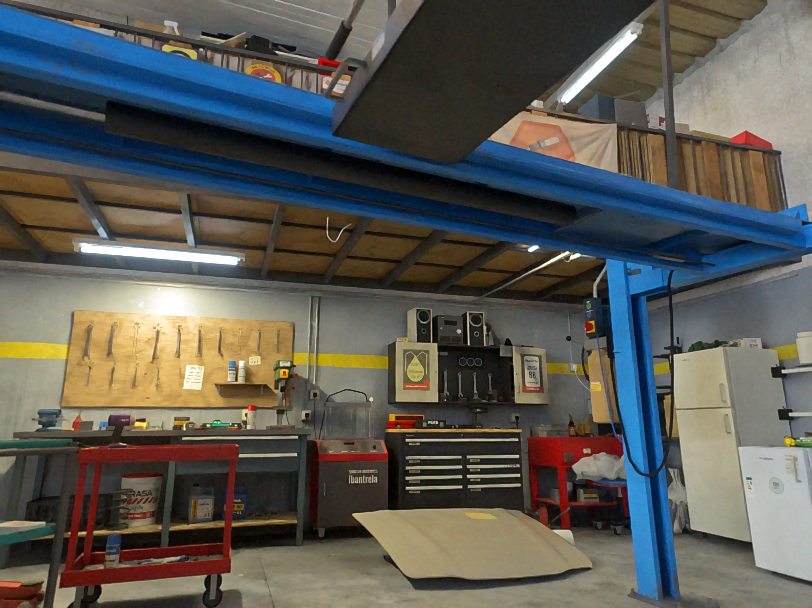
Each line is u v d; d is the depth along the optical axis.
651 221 2.438
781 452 3.614
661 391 6.127
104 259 4.958
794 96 4.931
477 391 5.804
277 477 5.045
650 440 3.338
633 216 2.380
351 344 5.519
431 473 4.972
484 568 3.342
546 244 2.484
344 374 5.433
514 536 3.836
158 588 3.290
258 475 5.000
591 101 4.729
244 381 5.038
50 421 4.014
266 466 4.455
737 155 4.871
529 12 1.079
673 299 6.049
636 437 3.230
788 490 3.559
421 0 1.059
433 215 2.295
